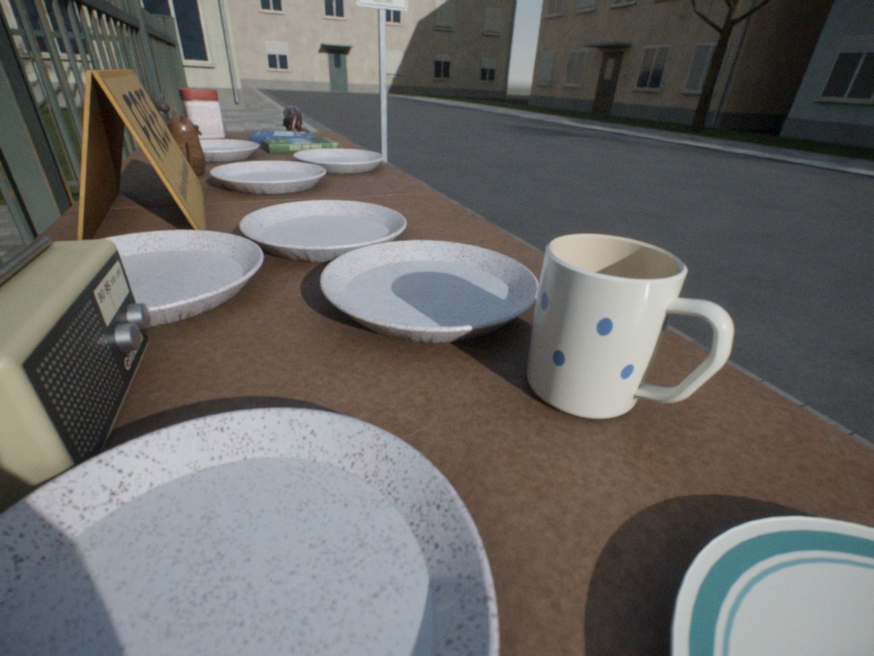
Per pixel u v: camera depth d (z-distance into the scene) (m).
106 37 1.264
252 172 0.842
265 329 0.352
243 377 0.296
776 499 0.227
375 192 0.786
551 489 0.226
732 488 0.232
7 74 0.598
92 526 0.185
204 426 0.220
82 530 0.183
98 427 0.226
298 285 0.427
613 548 0.198
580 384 0.260
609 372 0.251
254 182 0.703
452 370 0.315
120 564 0.171
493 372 0.315
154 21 2.238
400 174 0.944
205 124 1.232
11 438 0.178
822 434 0.273
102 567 0.170
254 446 0.223
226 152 0.955
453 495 0.188
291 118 1.379
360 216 0.608
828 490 0.234
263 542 0.183
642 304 0.228
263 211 0.562
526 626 0.168
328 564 0.176
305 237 0.524
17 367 0.169
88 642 0.148
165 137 0.612
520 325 0.378
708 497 0.226
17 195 0.662
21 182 0.656
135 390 0.278
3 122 0.617
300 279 0.440
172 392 0.278
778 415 0.288
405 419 0.267
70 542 0.178
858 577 0.181
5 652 0.144
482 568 0.160
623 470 0.240
